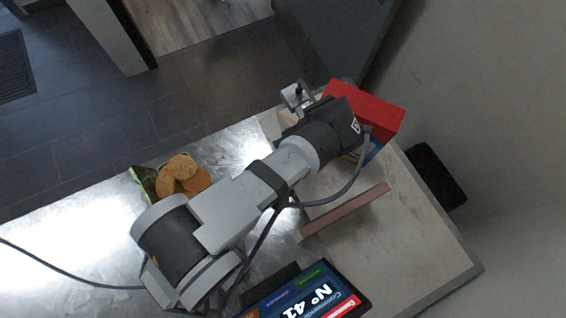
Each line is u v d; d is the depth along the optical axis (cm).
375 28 107.2
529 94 82.3
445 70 104.8
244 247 65.5
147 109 179.3
